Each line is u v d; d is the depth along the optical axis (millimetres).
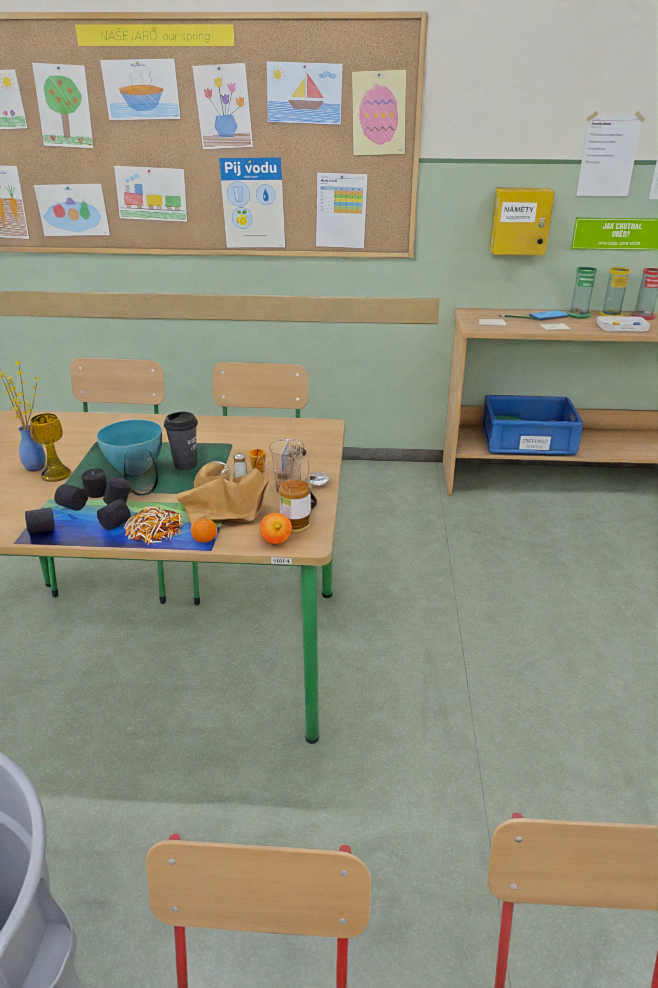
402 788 1961
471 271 3133
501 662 2384
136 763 2031
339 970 1099
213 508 1853
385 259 3128
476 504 3265
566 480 3461
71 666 2363
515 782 1979
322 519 1842
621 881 1091
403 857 1788
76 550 1727
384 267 3146
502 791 1954
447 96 2796
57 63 2807
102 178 3015
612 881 1092
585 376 3349
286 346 3358
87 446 2201
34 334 3400
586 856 1081
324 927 1063
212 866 1044
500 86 2769
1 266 3242
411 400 3462
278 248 3121
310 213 3039
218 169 2971
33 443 2024
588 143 2849
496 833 1078
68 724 2152
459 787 1965
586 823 1067
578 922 1652
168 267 3201
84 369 2637
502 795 1943
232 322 3314
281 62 2761
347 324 3287
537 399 3378
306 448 2193
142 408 3568
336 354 3364
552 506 3251
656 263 3071
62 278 3254
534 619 2574
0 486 1986
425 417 3504
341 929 1062
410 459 3620
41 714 2185
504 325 2983
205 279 3219
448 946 1605
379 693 2263
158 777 1990
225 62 2772
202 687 2283
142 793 1946
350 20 2679
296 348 3361
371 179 2957
